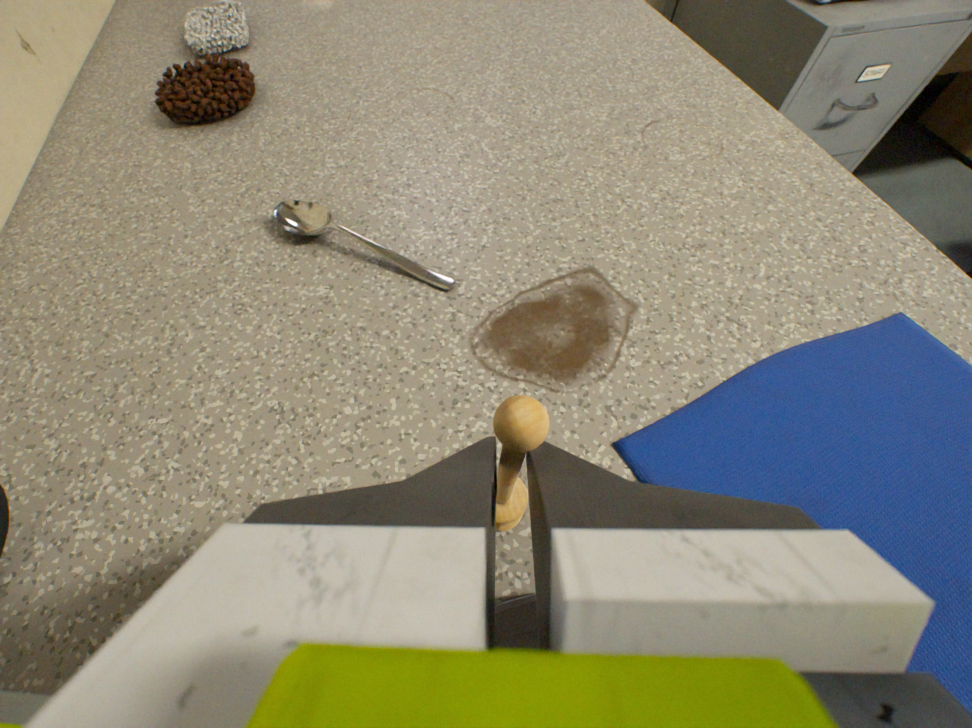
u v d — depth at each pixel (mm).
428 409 203
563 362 214
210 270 255
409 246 260
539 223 268
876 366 208
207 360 221
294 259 258
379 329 229
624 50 385
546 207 275
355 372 215
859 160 1228
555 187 286
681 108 333
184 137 331
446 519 59
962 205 1579
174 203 289
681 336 221
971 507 172
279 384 213
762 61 1003
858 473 181
